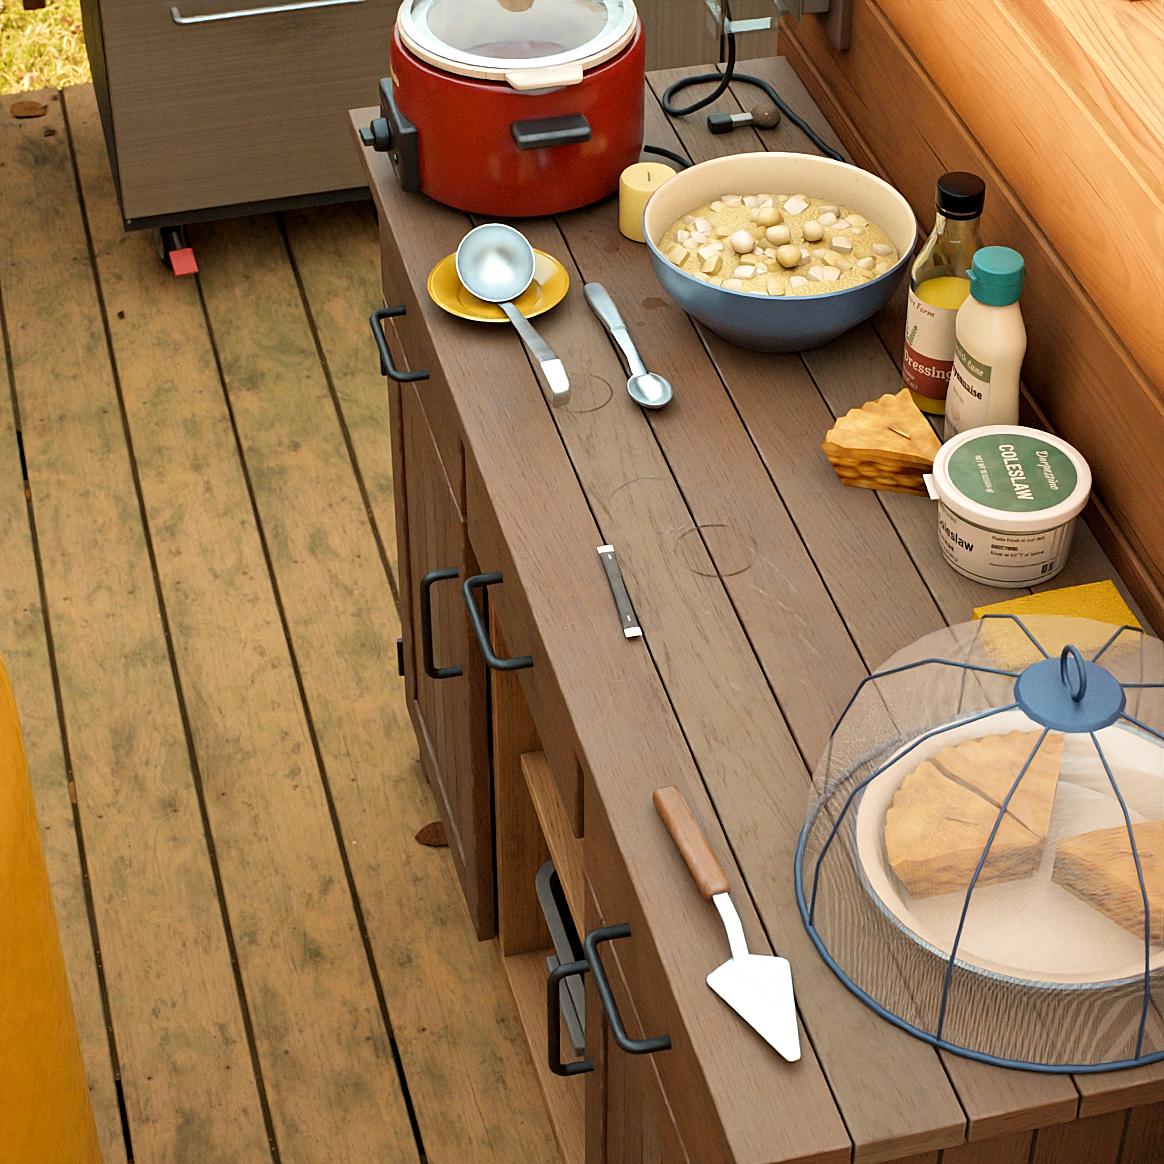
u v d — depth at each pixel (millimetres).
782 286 2269
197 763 3181
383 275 2680
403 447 2769
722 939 1791
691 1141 1846
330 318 3903
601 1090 2181
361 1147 2738
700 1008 1744
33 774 3164
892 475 2156
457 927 2975
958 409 2158
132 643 3348
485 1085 2801
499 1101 2785
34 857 1945
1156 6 1983
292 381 3781
